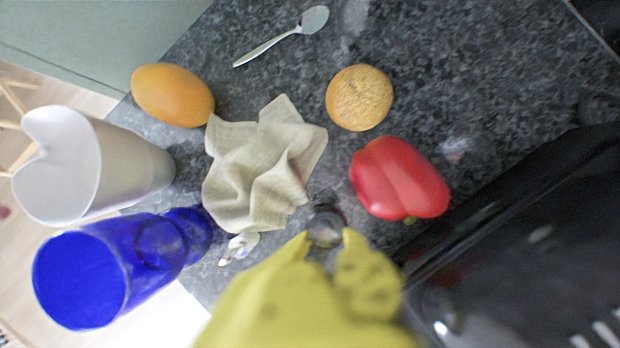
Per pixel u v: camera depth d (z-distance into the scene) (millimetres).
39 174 151
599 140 134
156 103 148
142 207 220
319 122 199
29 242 1291
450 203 193
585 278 88
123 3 180
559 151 143
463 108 187
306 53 196
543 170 141
